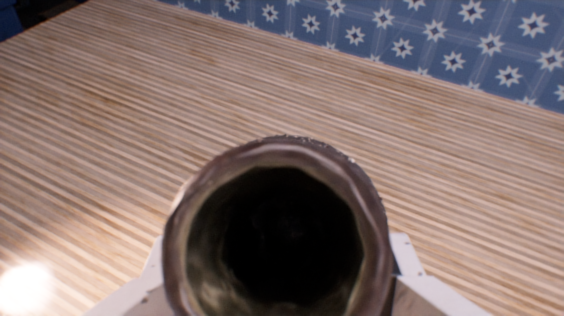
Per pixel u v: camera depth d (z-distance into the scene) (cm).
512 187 48.5
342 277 6.4
